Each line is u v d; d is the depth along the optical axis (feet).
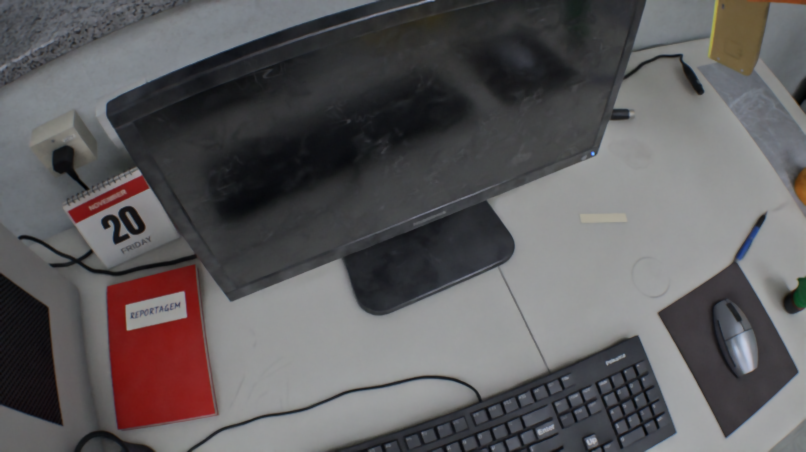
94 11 1.534
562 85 1.739
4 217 2.126
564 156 2.132
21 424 1.300
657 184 2.497
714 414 1.924
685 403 1.966
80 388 1.838
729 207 2.439
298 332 2.130
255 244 1.708
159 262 2.251
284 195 1.584
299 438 1.920
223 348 2.087
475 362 2.077
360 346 2.107
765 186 2.511
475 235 2.303
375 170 1.683
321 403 1.979
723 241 2.342
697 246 2.329
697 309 2.162
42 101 1.739
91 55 1.698
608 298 2.206
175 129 1.199
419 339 2.123
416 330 2.142
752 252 2.312
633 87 2.821
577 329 2.140
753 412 1.912
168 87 1.093
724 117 2.745
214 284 2.225
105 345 2.067
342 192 1.698
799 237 2.355
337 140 1.499
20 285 1.618
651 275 2.257
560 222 2.386
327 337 2.123
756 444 1.847
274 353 2.085
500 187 2.094
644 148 2.605
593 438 1.851
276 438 1.916
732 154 2.610
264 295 2.206
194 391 1.952
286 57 1.185
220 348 2.087
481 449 1.835
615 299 2.203
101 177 2.271
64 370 1.758
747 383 1.981
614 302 2.197
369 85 1.383
